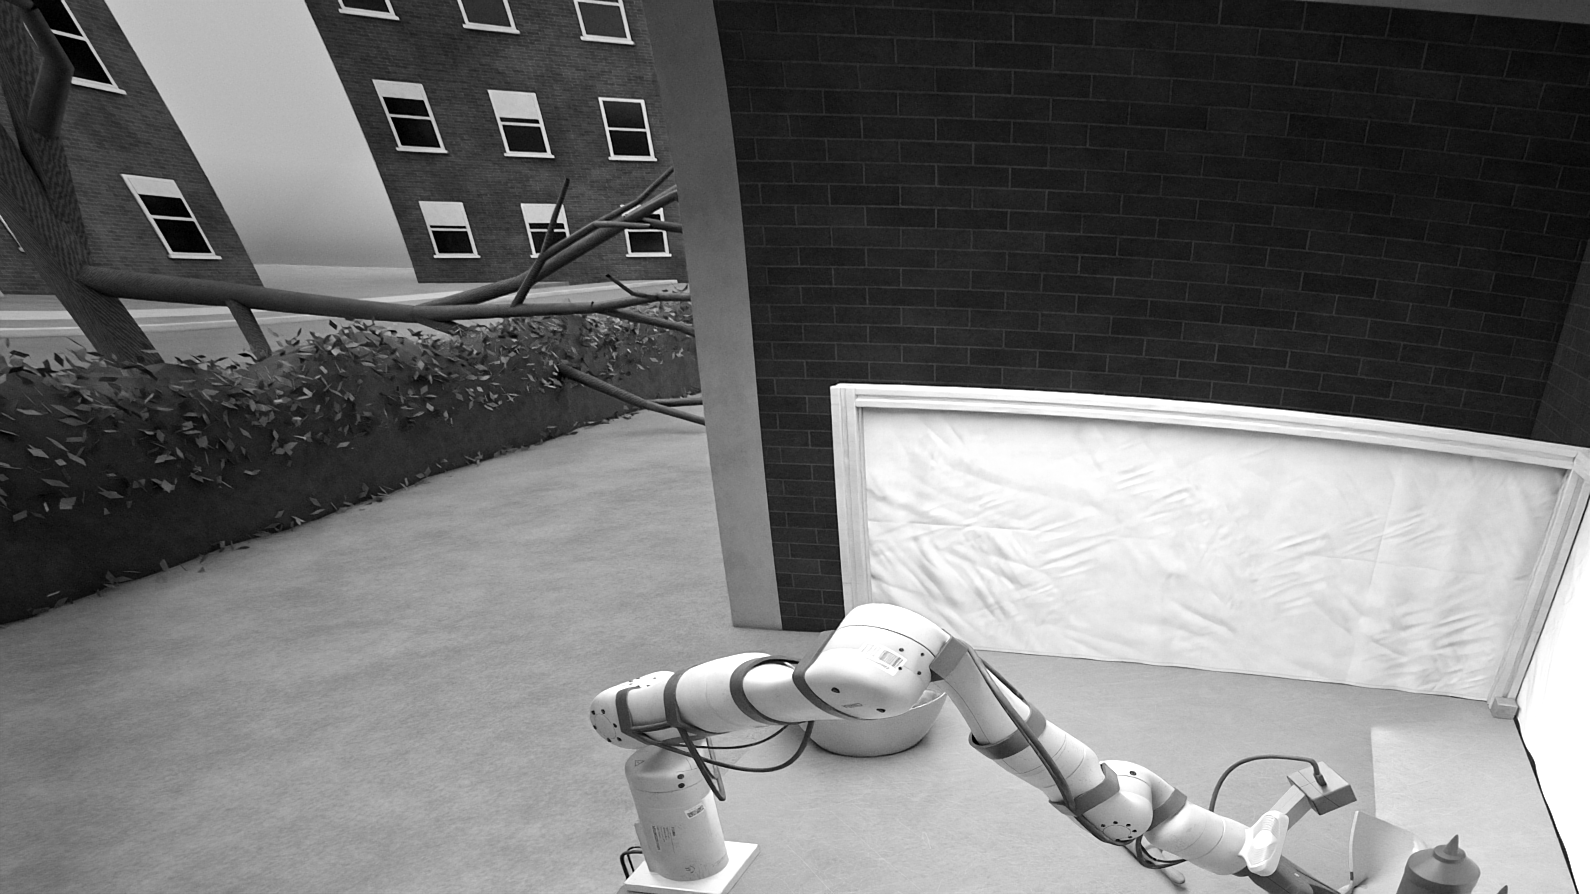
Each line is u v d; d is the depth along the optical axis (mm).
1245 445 1664
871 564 1899
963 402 1614
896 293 3002
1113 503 1767
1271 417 1583
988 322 3057
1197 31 2374
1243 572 1848
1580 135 2453
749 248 2914
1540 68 2351
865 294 3011
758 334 3135
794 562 3805
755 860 1395
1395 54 2366
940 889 1370
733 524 3700
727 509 3654
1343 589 1852
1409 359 3011
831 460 3476
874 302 3030
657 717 1061
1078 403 1594
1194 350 3070
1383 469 1671
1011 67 2476
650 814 1236
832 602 3926
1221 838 1164
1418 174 2583
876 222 2831
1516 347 2934
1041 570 1880
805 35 2458
